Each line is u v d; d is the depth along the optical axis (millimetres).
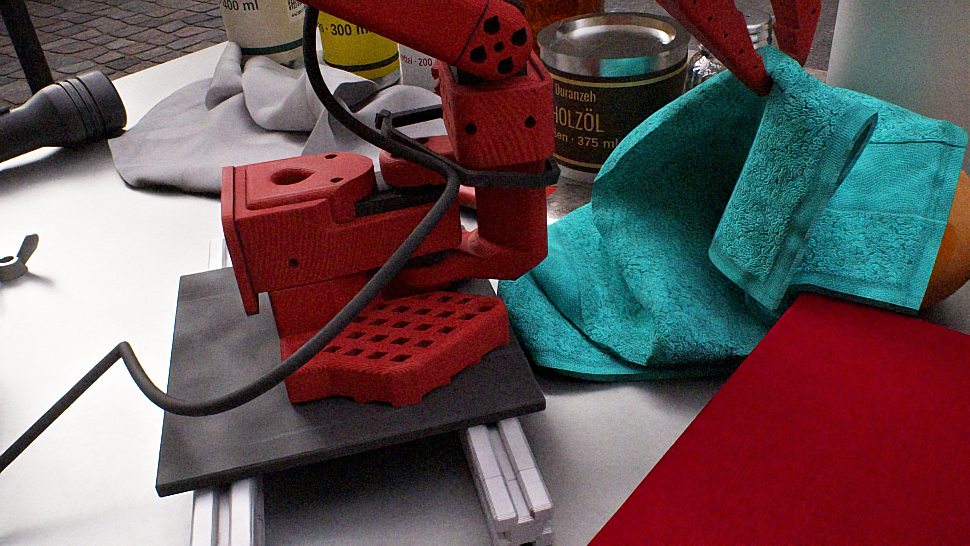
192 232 476
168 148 576
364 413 299
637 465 305
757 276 315
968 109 391
